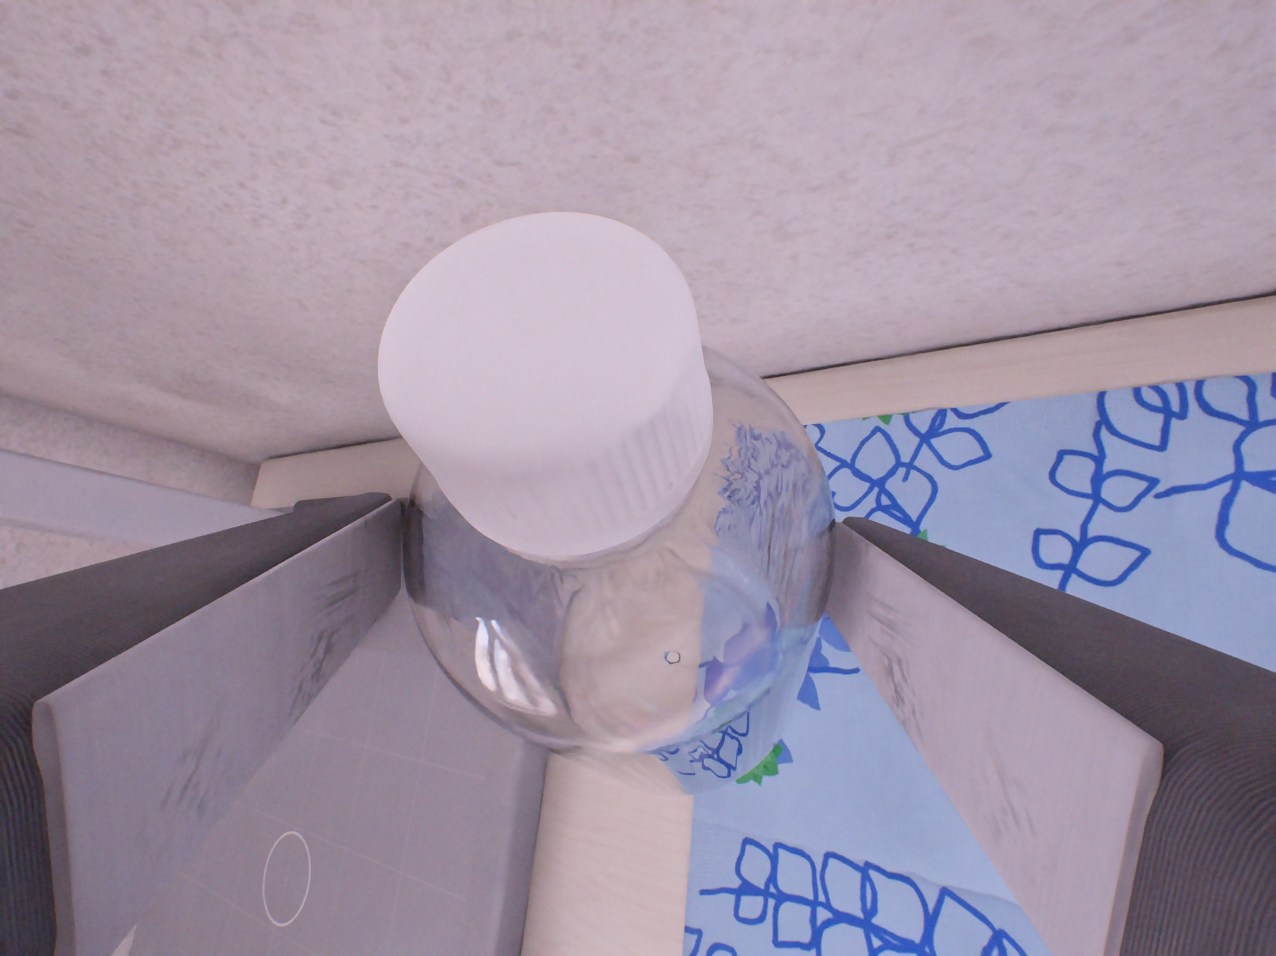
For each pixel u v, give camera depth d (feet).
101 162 0.775
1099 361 0.837
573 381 0.190
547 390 0.190
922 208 0.700
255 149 0.724
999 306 0.857
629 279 0.205
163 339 1.257
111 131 0.723
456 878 1.098
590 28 0.541
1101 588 0.771
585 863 1.056
